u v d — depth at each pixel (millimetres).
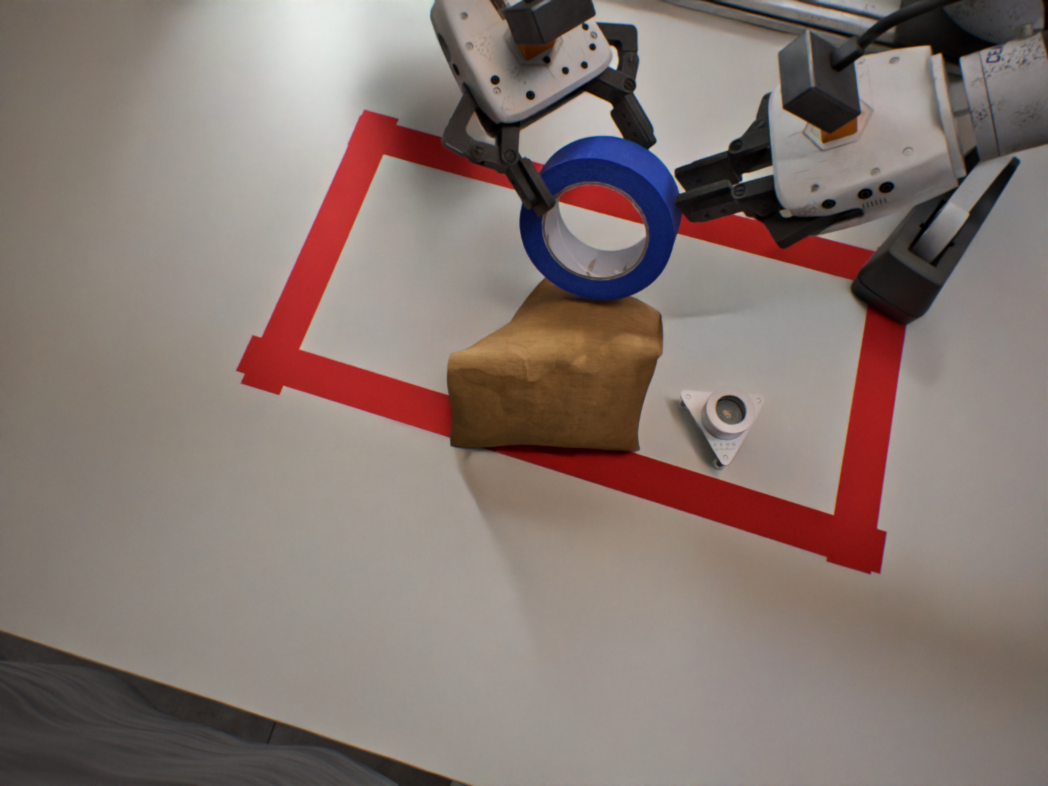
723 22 845
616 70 609
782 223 548
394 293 736
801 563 663
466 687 627
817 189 521
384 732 616
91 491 672
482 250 752
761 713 625
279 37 828
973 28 793
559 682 630
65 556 655
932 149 490
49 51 816
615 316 654
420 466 684
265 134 789
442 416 698
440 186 774
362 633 639
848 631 646
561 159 606
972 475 690
